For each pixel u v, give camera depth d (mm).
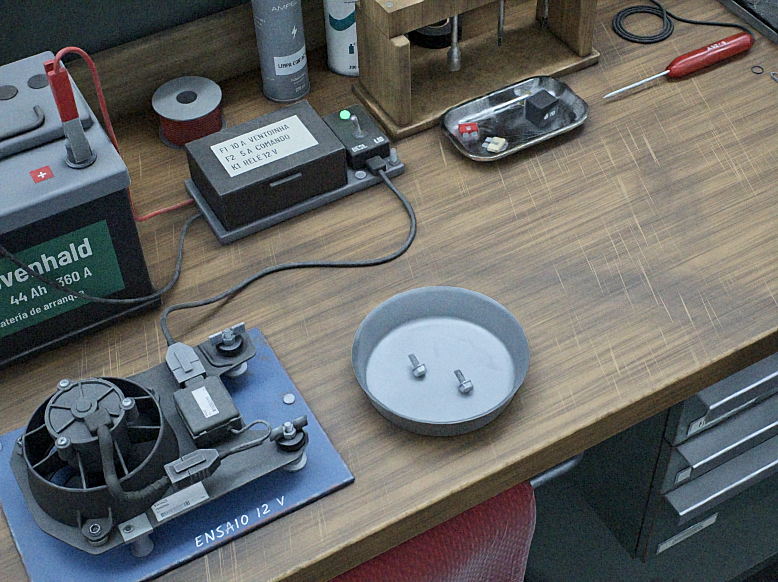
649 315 1067
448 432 972
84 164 964
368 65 1243
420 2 1156
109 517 883
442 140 1236
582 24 1274
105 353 1057
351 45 1282
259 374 1028
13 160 974
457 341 1050
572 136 1234
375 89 1251
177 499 909
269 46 1233
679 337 1049
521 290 1092
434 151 1225
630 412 1014
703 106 1260
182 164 1224
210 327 1073
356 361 1000
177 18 1252
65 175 959
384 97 1237
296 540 924
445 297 1054
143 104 1282
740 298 1077
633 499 1390
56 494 877
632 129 1239
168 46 1249
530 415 997
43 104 999
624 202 1166
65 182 954
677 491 1332
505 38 1332
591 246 1127
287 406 1004
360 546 932
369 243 1139
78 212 974
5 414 1015
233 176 1120
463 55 1313
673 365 1028
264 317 1080
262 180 1118
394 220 1159
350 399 1014
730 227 1138
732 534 1690
